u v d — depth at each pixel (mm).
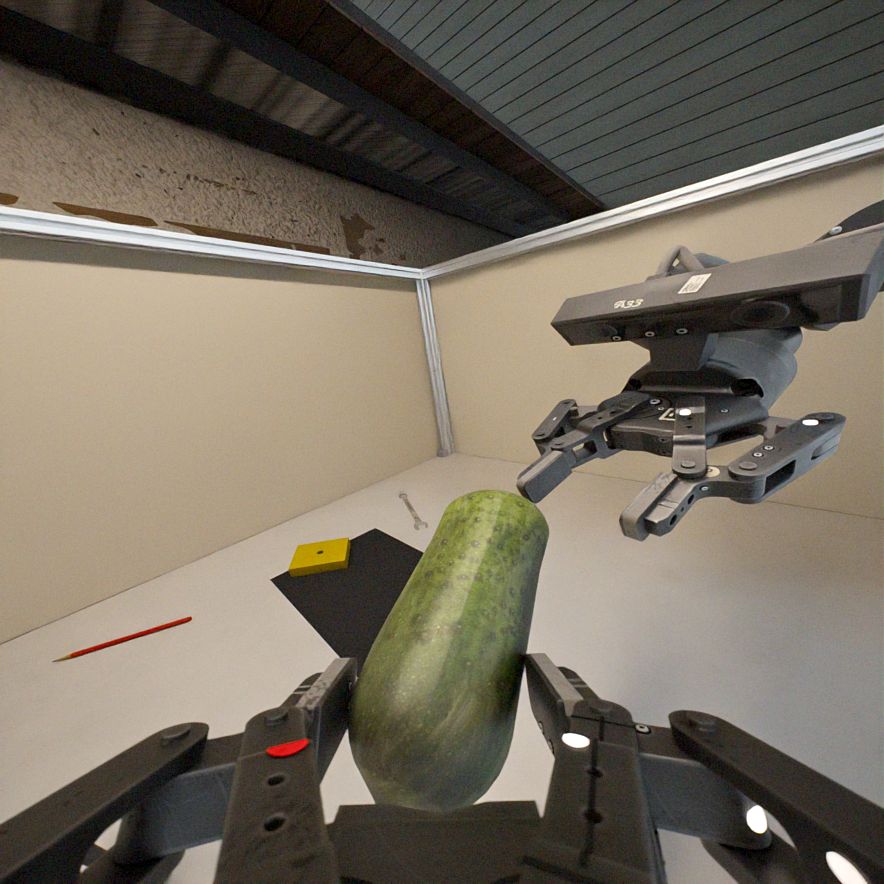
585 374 744
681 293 152
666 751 67
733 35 1403
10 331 417
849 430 530
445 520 164
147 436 536
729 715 297
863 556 472
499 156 1267
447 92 928
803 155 427
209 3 636
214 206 788
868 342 480
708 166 1604
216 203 790
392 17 2138
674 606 418
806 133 1400
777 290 126
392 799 84
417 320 919
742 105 1467
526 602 128
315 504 791
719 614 401
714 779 62
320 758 81
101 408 491
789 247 486
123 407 509
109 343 484
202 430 591
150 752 65
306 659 393
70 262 443
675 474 146
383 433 906
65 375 459
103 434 498
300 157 887
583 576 485
